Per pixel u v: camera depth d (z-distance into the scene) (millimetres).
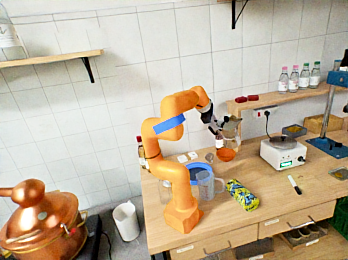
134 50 1137
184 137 1422
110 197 1461
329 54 1443
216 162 1290
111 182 1416
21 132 1156
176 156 1409
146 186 1159
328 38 1393
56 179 1312
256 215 897
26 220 855
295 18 1286
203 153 1403
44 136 1194
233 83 1354
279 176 1105
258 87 1410
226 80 1335
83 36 1051
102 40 1078
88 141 1267
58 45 1040
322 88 1358
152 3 1069
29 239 839
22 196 842
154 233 874
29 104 1111
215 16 1169
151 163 837
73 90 1137
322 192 972
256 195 1002
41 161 1245
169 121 699
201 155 1384
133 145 1350
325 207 1025
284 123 1532
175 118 697
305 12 1286
